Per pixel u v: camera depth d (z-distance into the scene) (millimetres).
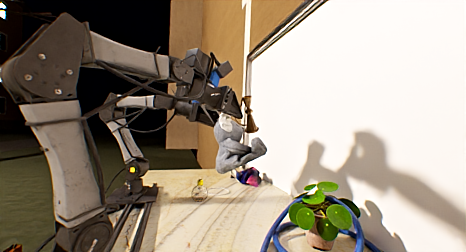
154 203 838
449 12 444
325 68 807
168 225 661
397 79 544
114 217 702
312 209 583
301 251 550
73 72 294
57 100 285
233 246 560
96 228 330
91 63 321
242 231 642
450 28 442
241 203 877
